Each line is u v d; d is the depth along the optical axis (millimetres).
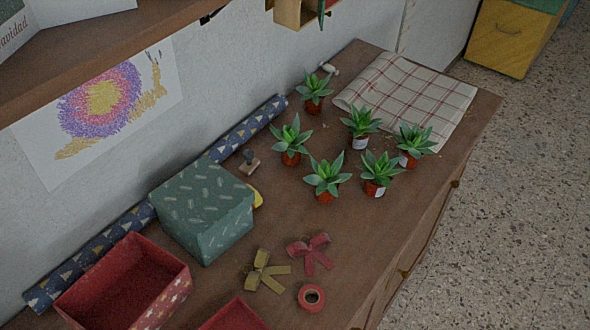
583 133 2413
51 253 797
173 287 749
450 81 1259
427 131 1000
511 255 1887
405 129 1010
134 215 881
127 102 778
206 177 857
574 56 2911
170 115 885
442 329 1665
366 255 880
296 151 1003
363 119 1013
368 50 1363
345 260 871
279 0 971
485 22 2614
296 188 990
